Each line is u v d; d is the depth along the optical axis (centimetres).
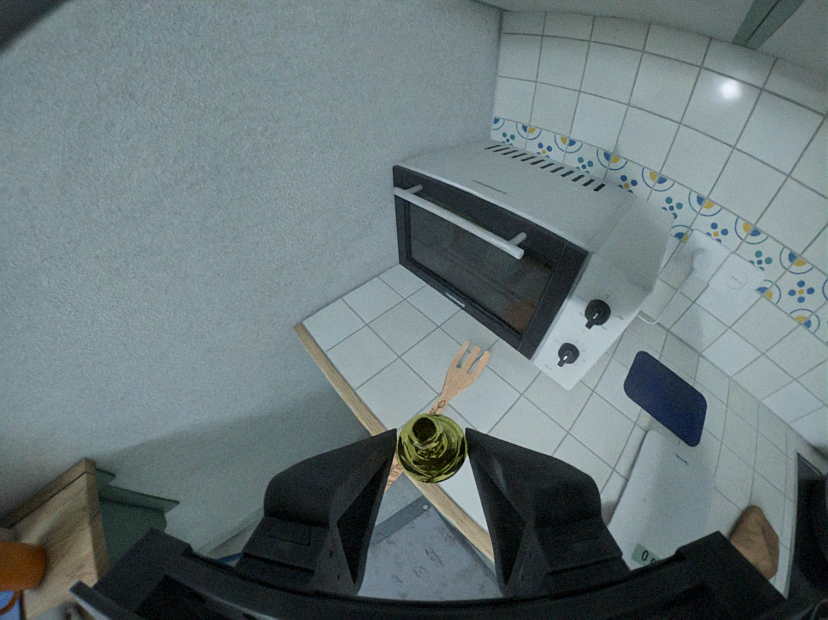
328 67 30.0
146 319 30.9
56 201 15.8
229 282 39.1
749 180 24.8
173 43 16.4
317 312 55.7
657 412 37.3
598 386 42.4
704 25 16.1
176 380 39.4
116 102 15.9
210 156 27.2
